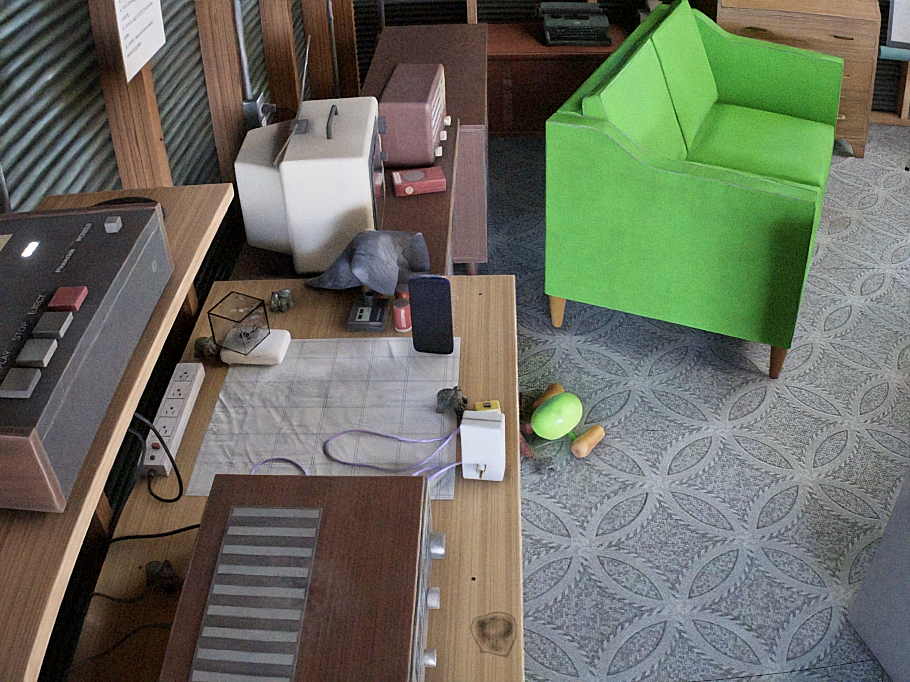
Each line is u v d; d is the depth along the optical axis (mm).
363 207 1977
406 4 4518
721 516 2511
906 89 4568
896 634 1962
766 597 2267
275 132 2116
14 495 678
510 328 1802
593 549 2441
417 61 3441
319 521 1224
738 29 3985
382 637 1069
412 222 2267
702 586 2315
